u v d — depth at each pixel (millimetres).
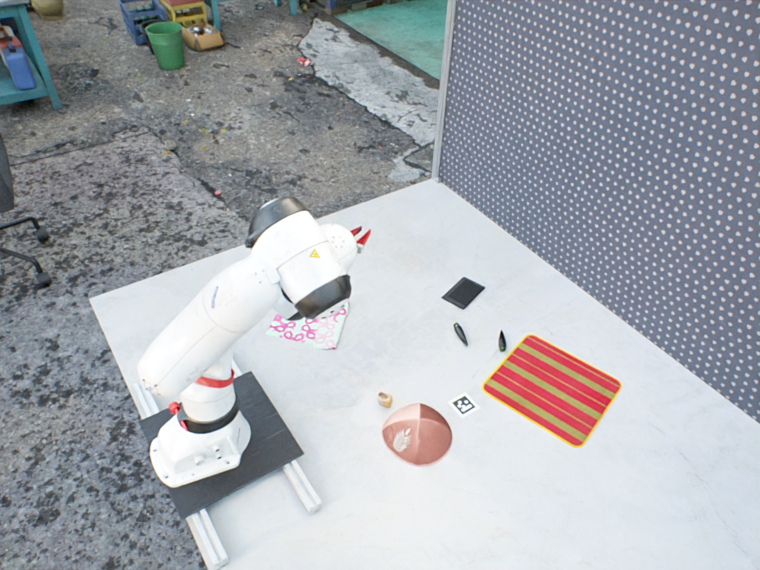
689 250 1518
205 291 1029
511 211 2039
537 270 1953
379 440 1466
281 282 1005
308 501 1313
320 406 1536
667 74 1399
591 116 1621
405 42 5522
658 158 1497
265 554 1257
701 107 1360
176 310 1777
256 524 1304
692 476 1417
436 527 1309
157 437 1416
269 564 1242
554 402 1560
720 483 1406
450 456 1439
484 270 1947
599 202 1705
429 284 1890
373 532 1297
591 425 1511
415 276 1916
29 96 4241
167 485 1327
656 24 1378
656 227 1575
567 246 1875
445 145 2218
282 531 1294
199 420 1285
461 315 1792
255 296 971
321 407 1534
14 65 4096
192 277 1886
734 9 1230
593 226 1756
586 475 1411
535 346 1703
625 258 1699
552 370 1640
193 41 5182
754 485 1404
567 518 1332
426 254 2000
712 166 1388
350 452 1440
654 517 1339
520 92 1807
